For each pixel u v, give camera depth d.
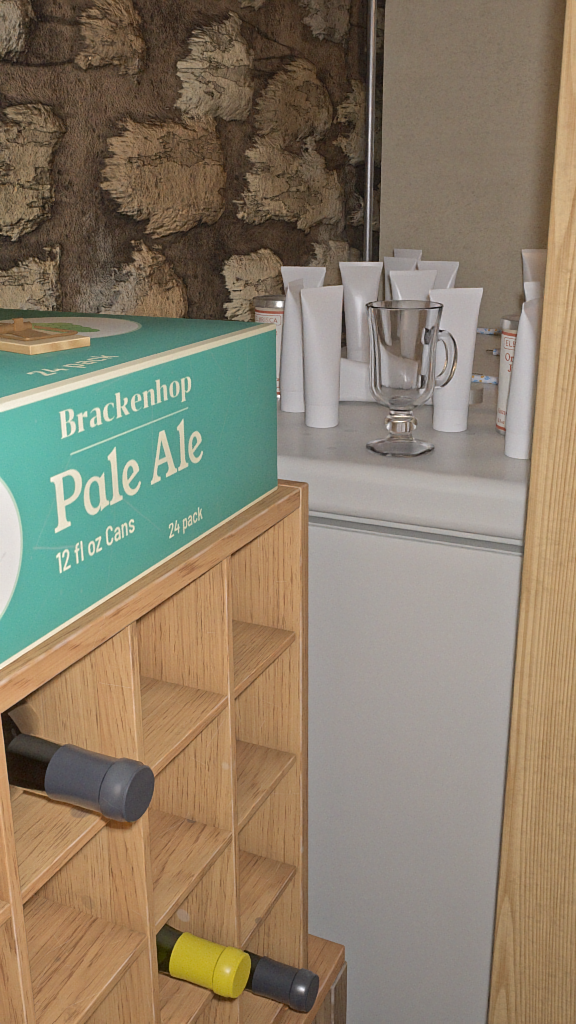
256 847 0.860
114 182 1.271
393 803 1.034
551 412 0.722
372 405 1.200
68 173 1.205
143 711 0.656
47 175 1.146
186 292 1.492
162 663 0.692
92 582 0.515
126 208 1.299
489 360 1.515
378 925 1.092
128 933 0.615
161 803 0.734
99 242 1.278
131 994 0.637
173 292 1.444
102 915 0.626
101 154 1.260
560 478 0.734
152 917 0.614
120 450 0.524
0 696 0.444
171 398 0.567
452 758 0.987
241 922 0.782
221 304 1.599
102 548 0.520
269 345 0.682
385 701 1.000
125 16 1.248
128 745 0.572
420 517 0.924
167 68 1.370
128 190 1.286
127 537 0.542
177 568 0.579
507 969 0.888
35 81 1.129
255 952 0.899
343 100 1.926
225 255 1.576
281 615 0.775
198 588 0.659
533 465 0.740
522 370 0.927
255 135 1.636
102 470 0.511
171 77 1.380
